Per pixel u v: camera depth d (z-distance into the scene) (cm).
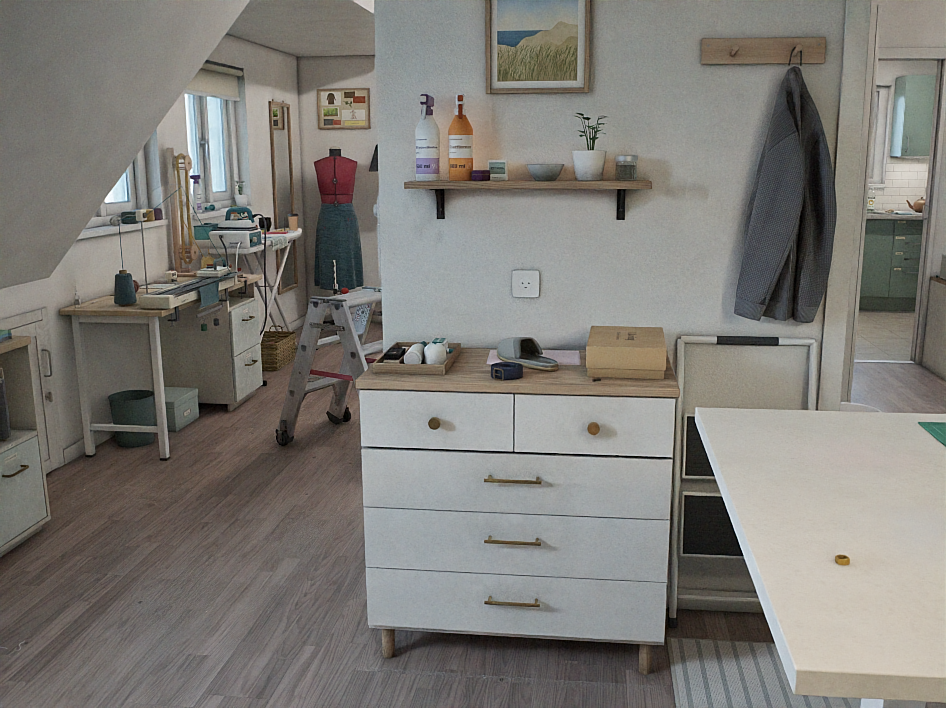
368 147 762.0
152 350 423.8
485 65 263.5
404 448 262.1
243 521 362.8
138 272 499.2
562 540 243.6
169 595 301.2
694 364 274.6
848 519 104.4
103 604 294.9
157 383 427.0
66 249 409.2
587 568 244.4
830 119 254.7
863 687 73.7
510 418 238.1
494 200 271.6
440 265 277.9
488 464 241.6
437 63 265.1
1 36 258.5
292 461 434.1
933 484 115.2
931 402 530.0
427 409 240.5
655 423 233.5
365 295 448.9
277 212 710.2
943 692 72.9
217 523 360.8
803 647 77.3
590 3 256.2
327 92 755.8
